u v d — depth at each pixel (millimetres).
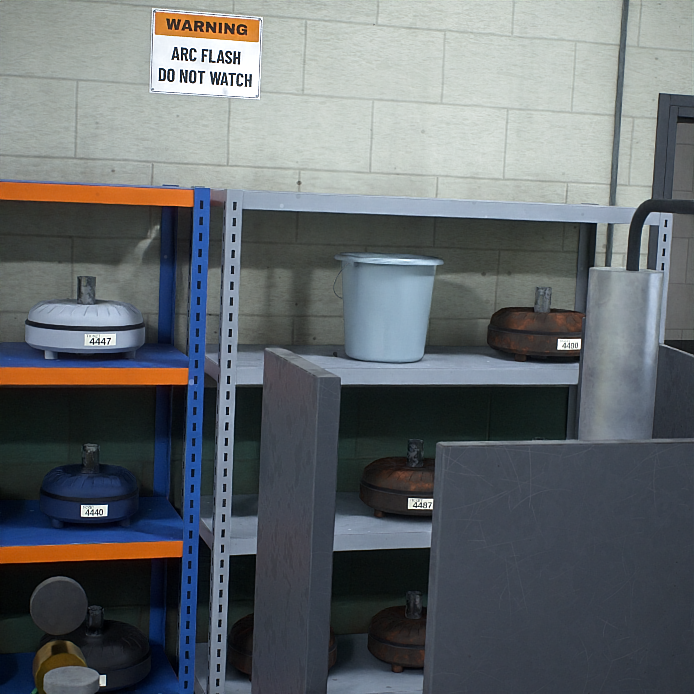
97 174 3592
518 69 3907
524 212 3468
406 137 3833
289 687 1720
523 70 3912
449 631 1246
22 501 3615
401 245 3869
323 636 1652
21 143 3525
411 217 3868
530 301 4010
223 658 3376
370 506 3632
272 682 1803
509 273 3979
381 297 3460
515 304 3997
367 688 3544
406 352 3503
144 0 3572
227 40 3647
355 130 3786
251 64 3674
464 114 3876
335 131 3770
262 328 3779
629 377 1627
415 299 3483
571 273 4039
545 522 1261
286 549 1739
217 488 3316
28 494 3644
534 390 4051
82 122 3564
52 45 3517
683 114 4072
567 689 1290
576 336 3634
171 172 3650
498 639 1262
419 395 3943
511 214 3458
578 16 3942
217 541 3333
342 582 3946
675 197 5965
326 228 3797
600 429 1642
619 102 3993
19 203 3542
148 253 3659
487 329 3981
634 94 4026
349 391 3878
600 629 1293
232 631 3611
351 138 3786
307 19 3707
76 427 3660
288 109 3723
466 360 3631
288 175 3746
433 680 1247
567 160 3989
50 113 3537
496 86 3894
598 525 1278
